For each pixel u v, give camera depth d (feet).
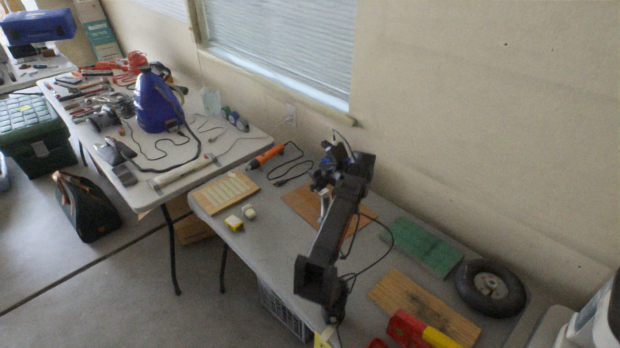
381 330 3.247
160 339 5.652
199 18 6.693
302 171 5.187
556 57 2.736
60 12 8.435
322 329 3.263
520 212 3.528
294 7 4.842
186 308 6.080
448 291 3.560
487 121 3.368
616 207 2.883
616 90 2.555
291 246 4.058
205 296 6.261
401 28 3.609
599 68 2.571
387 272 3.753
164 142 5.881
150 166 5.346
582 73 2.659
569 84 2.750
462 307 3.418
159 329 5.786
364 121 4.590
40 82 7.987
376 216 4.404
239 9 5.777
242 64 6.343
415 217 4.400
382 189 4.914
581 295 3.437
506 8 2.840
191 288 6.396
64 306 6.145
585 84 2.675
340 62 4.647
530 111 3.046
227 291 6.335
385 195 4.923
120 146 5.641
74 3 10.281
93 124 5.948
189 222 6.614
